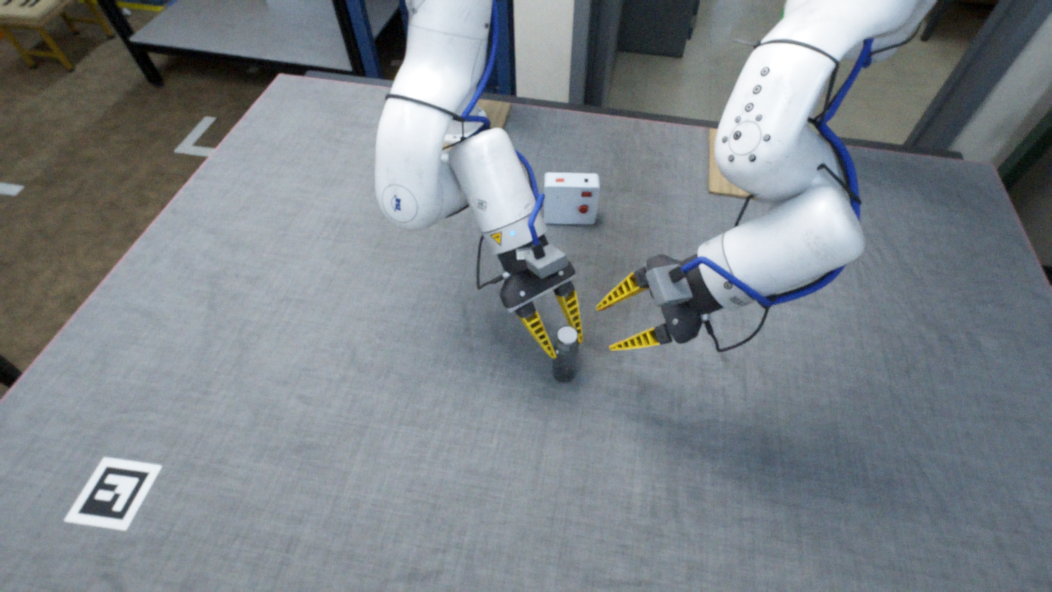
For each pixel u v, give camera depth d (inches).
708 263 18.67
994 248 35.72
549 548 24.32
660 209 37.24
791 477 26.44
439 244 34.93
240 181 38.03
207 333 30.61
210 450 26.65
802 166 18.20
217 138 88.96
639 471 26.47
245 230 35.30
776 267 19.04
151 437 26.97
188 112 92.89
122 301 31.79
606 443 27.27
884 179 39.55
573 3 54.51
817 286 20.30
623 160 40.21
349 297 32.29
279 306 31.81
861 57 20.64
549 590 23.33
